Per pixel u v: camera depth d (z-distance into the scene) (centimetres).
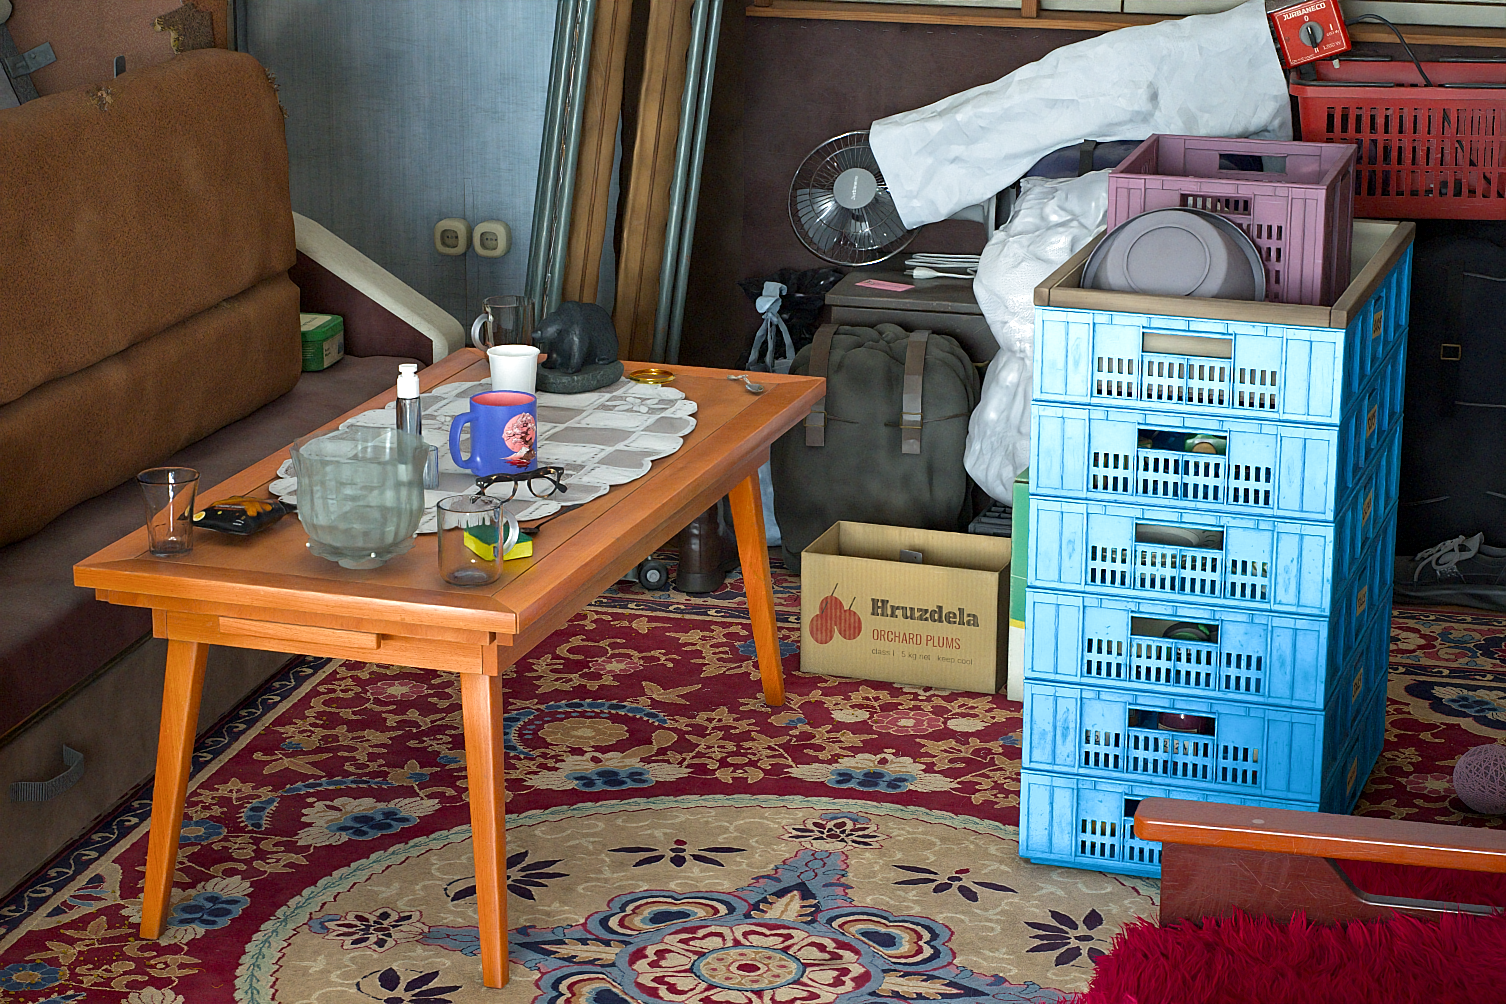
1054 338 456.8
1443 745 524.2
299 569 434.3
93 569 434.2
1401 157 628.9
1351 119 597.9
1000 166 620.9
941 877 472.9
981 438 565.3
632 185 585.1
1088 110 613.9
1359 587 481.0
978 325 614.4
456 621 420.1
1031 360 557.9
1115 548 467.3
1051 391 458.8
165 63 530.7
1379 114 596.8
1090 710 468.7
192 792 502.3
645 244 581.2
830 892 467.6
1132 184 472.7
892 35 645.9
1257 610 457.8
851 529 566.5
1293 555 454.2
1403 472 615.6
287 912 459.9
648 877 472.3
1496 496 612.3
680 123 573.5
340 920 457.5
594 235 581.1
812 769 512.8
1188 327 450.7
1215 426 452.9
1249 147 499.1
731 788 505.1
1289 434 449.9
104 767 482.4
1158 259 459.9
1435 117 620.9
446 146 731.6
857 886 469.7
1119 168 477.0
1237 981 329.3
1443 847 330.5
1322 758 460.0
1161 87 611.4
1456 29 628.4
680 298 584.9
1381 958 332.0
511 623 417.9
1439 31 625.9
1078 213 555.2
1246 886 338.3
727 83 691.1
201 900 463.7
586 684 549.0
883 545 565.4
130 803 498.0
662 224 581.9
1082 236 555.1
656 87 575.0
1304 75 610.6
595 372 520.4
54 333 483.8
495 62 724.1
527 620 420.5
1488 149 620.3
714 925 456.5
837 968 443.4
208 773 509.8
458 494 466.5
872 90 649.4
